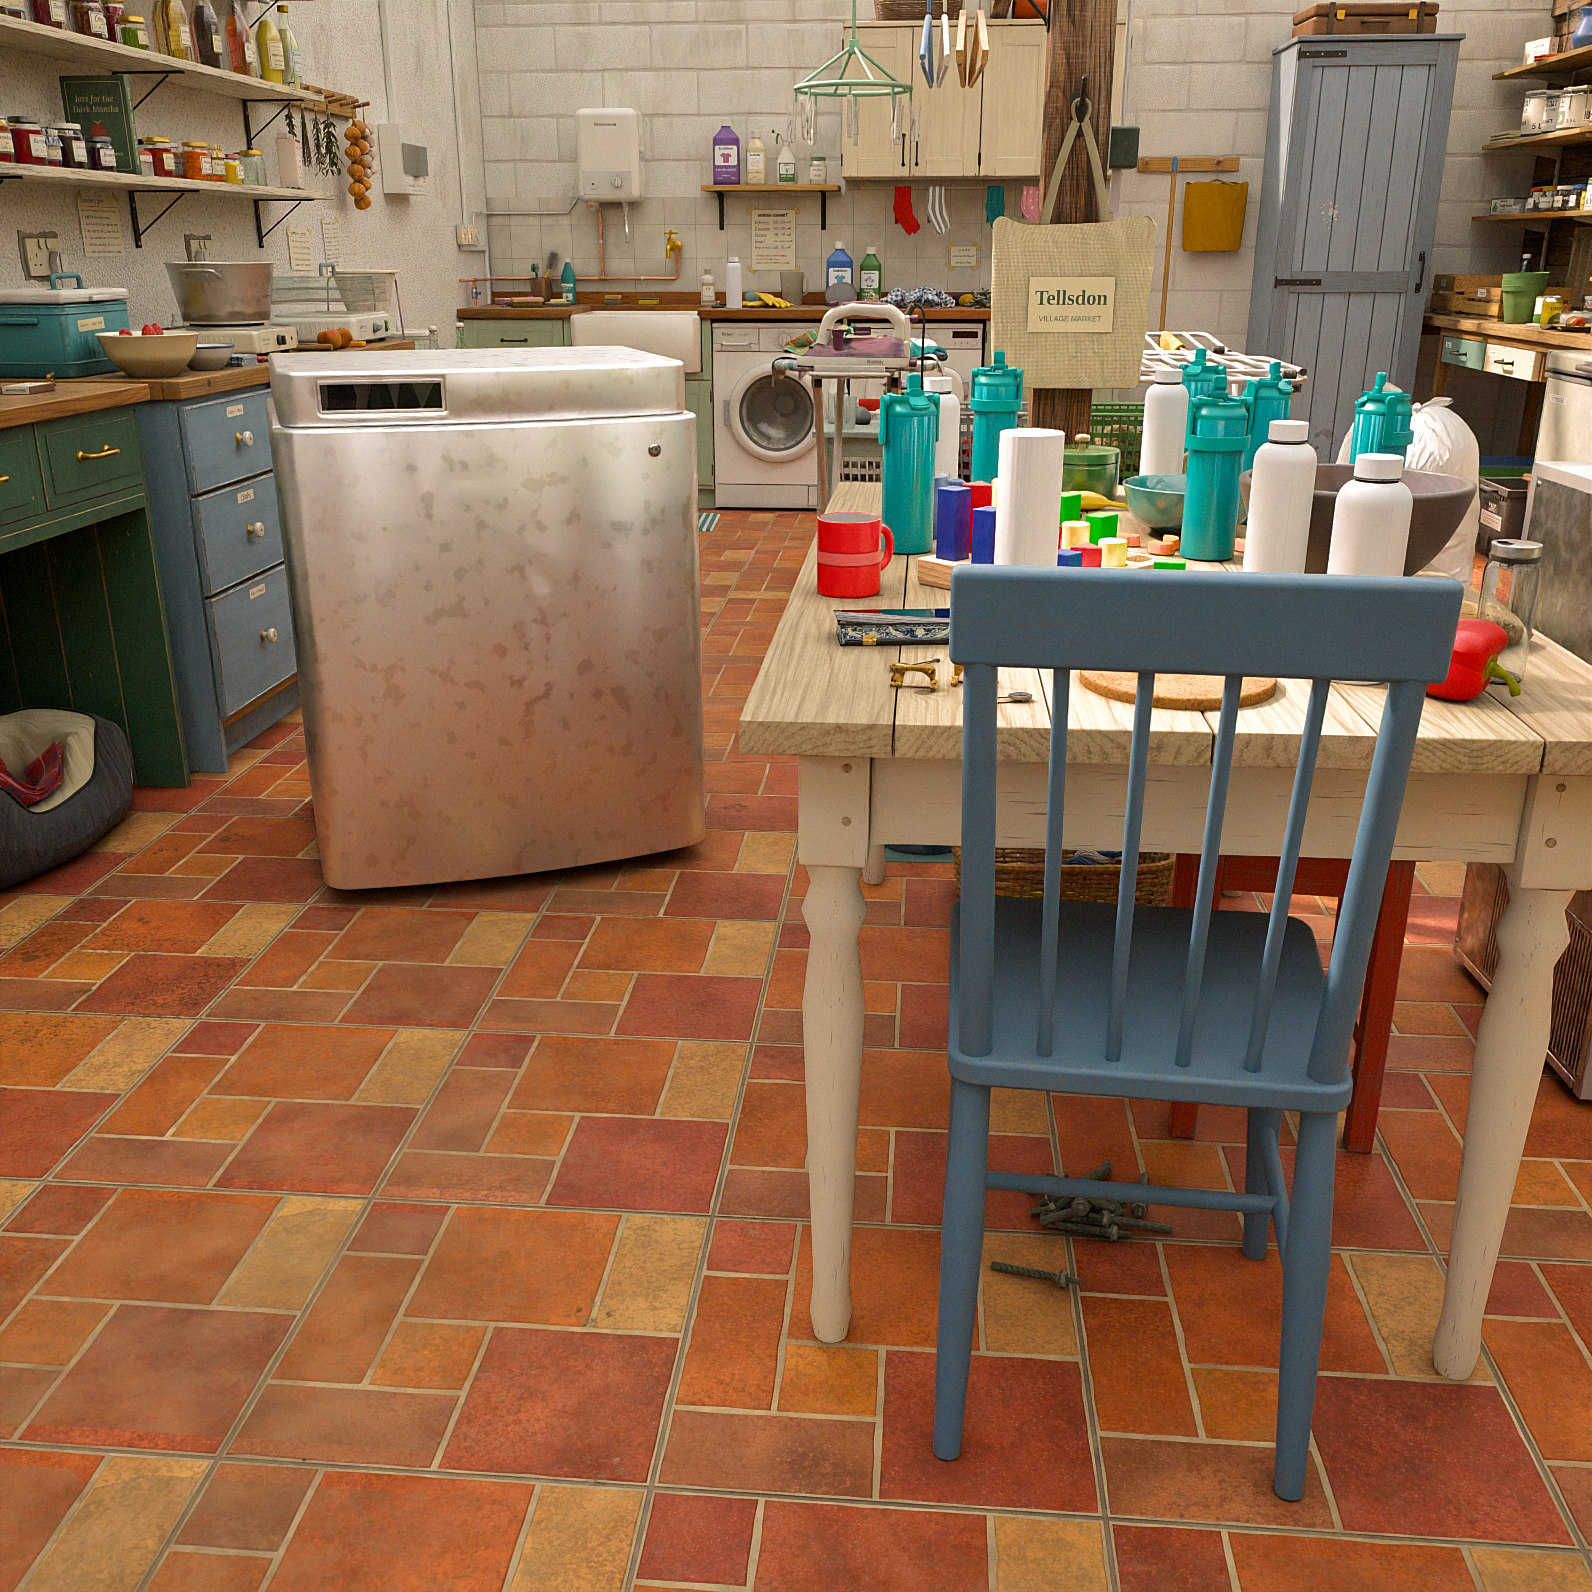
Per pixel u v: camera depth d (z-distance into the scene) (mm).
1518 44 6671
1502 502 5842
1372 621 1157
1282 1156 2050
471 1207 1944
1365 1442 1559
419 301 6375
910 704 1426
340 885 2808
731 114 7055
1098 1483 1511
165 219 4250
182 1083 2234
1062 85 2787
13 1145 2080
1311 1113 1388
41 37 3318
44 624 3353
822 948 1532
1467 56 6704
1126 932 1336
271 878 2961
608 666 2810
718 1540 1442
